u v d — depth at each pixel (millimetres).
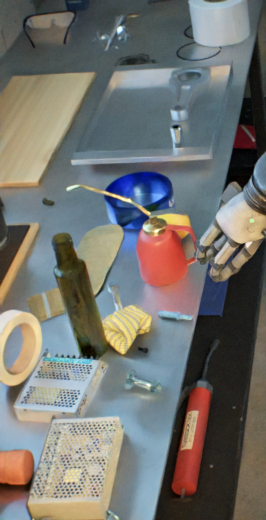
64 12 2478
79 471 1142
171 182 1769
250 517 2206
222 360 2354
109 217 1673
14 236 1634
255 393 2549
